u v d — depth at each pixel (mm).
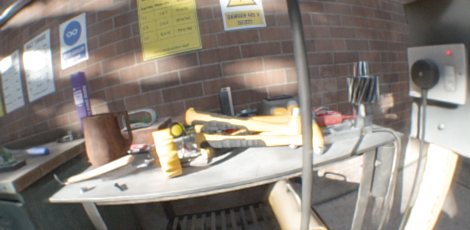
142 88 971
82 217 607
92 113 873
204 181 372
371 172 467
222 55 981
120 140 479
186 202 1149
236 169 404
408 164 1344
